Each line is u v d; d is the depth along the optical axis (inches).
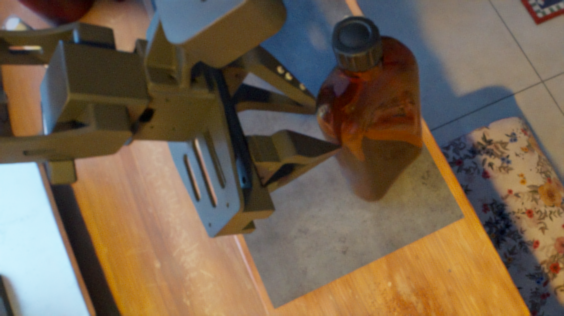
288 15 20.73
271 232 18.46
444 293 18.13
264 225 18.51
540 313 33.56
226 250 19.67
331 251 18.35
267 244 18.35
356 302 17.96
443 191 19.02
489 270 18.37
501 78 57.38
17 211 17.93
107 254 19.48
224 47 7.54
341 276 18.15
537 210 35.11
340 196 18.86
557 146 55.54
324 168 19.11
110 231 19.71
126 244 19.60
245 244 18.35
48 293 17.23
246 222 10.01
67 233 19.64
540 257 34.27
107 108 7.71
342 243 18.44
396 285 18.15
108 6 22.32
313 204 18.76
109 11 22.25
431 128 55.62
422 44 58.19
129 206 19.99
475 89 56.94
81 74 7.31
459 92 56.79
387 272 18.25
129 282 19.24
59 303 17.16
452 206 18.89
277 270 18.13
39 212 17.94
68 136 7.40
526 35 58.91
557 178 37.61
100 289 19.14
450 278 18.26
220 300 19.19
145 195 20.12
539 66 57.93
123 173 20.32
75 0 21.11
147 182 20.25
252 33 7.52
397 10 59.26
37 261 17.49
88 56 7.46
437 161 19.33
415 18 59.05
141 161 20.47
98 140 7.87
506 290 18.21
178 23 7.09
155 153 20.57
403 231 18.61
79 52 7.35
